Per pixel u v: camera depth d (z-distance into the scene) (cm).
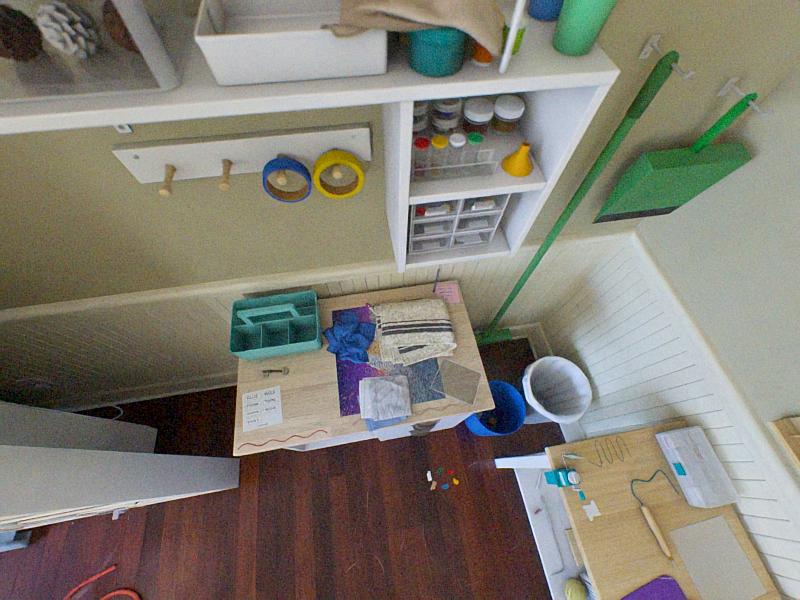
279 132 56.9
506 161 54.2
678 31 54.4
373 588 136.4
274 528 145.1
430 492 153.0
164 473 98.5
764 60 61.9
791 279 69.8
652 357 108.2
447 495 152.6
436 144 47.6
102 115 32.9
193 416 166.1
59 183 59.1
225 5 39.7
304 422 90.8
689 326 91.4
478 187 52.5
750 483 83.9
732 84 62.4
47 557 138.6
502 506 151.1
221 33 36.2
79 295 88.4
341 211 77.7
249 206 71.4
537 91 52.6
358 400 93.7
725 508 87.1
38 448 64.4
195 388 170.7
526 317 166.9
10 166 54.9
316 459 158.3
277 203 72.1
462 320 106.5
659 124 71.2
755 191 73.8
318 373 97.3
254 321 104.2
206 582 136.0
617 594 78.3
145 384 156.7
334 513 148.3
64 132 51.7
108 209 65.8
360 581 137.3
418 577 138.4
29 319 89.6
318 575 137.9
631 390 119.5
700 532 84.4
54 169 56.7
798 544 75.5
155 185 62.9
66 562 137.9
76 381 139.2
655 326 105.3
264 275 94.9
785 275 70.7
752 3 52.6
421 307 103.9
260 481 153.5
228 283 93.3
